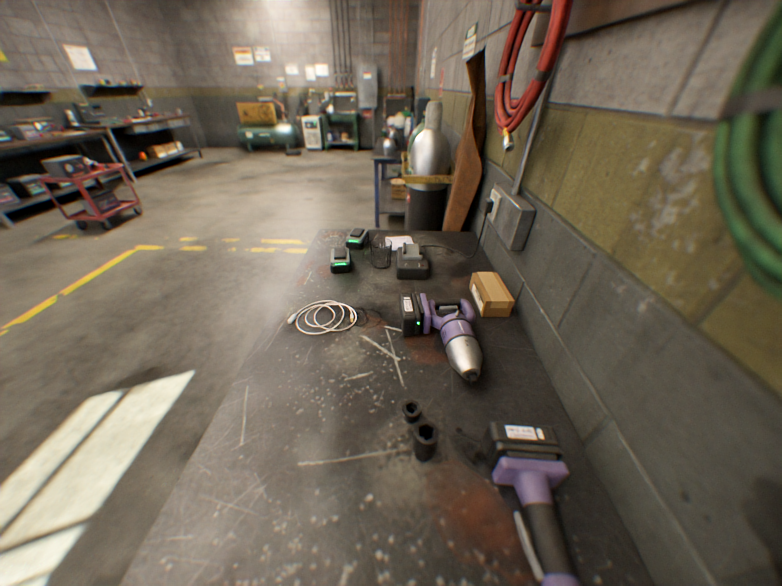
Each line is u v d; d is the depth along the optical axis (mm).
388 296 893
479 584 378
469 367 596
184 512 442
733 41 308
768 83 216
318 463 499
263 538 417
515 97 886
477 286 848
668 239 376
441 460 503
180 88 6955
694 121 349
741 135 225
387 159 3004
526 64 814
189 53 6772
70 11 4606
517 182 802
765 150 219
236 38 6566
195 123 7504
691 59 352
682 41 364
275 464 498
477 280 858
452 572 388
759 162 225
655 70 401
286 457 507
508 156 925
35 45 4175
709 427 320
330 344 728
